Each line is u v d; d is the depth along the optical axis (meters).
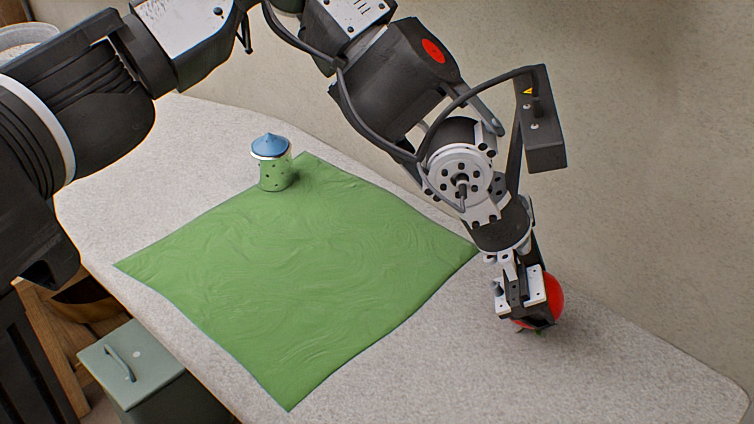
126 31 0.554
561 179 0.901
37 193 0.493
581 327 0.759
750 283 0.777
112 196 0.945
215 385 0.718
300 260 0.845
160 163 0.998
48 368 0.587
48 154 0.503
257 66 1.291
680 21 0.693
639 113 0.775
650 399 0.689
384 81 0.606
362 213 0.906
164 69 0.570
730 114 0.702
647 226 0.840
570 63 0.808
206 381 0.728
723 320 0.826
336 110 1.180
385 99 0.611
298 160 0.994
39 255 0.506
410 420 0.679
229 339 0.757
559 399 0.692
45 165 0.503
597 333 0.752
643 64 0.744
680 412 0.677
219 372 0.726
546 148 0.550
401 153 0.604
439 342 0.749
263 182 0.934
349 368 0.726
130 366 1.451
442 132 0.619
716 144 0.728
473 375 0.716
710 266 0.803
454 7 0.891
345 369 0.725
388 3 0.604
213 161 0.998
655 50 0.727
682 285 0.844
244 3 0.617
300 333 0.761
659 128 0.766
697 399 0.688
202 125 1.067
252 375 0.721
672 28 0.702
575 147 0.861
